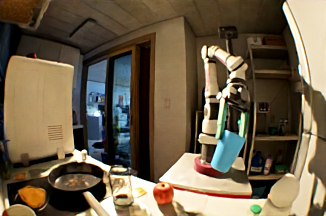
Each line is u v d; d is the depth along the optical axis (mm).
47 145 533
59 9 882
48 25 1076
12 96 343
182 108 1382
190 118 1523
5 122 302
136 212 262
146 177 1805
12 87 339
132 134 1713
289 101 1251
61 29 1283
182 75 1379
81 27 1321
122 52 1813
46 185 300
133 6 1157
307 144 222
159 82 1508
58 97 612
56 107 601
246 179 435
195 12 1259
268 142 1403
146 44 1745
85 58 2330
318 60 152
